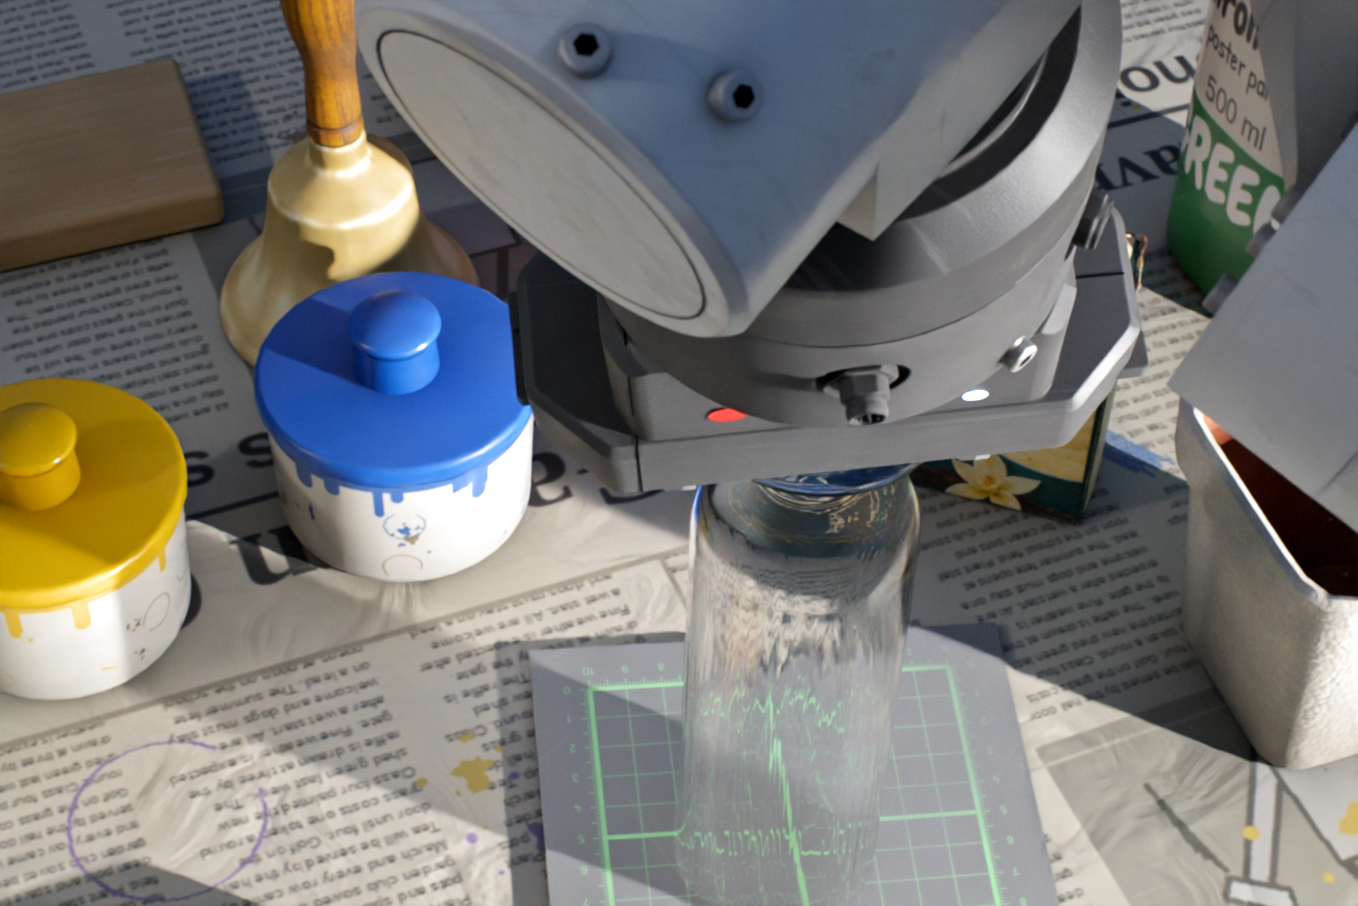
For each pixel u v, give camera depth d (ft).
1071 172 1.283
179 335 2.706
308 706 2.383
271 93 2.978
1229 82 2.598
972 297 1.325
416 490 2.373
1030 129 1.268
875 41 1.048
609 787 2.321
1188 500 2.380
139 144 2.832
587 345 1.688
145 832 2.281
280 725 2.367
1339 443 1.041
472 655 2.429
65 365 2.672
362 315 2.387
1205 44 2.632
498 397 2.410
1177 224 2.785
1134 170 2.929
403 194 2.605
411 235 2.637
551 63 0.999
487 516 2.451
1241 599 2.293
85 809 2.295
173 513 2.307
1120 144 2.959
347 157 2.571
